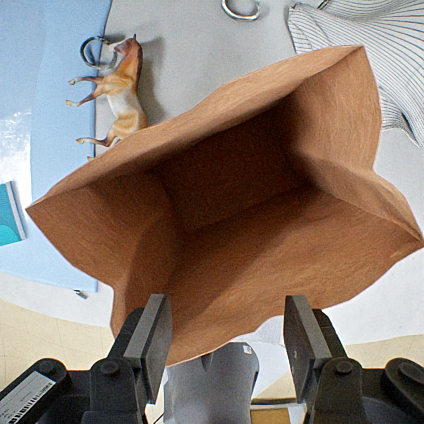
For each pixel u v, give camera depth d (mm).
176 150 415
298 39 458
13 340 1744
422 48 375
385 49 384
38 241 574
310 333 87
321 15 420
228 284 299
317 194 431
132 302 261
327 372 68
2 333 1735
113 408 57
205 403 528
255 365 687
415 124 458
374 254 224
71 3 460
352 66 192
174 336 255
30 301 612
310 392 75
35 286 601
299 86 314
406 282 577
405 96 422
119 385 66
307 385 79
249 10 466
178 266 418
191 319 266
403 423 59
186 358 217
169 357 226
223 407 522
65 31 474
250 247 352
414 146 510
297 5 430
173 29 478
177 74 497
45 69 493
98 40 453
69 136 523
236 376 609
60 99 507
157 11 469
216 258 366
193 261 410
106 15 467
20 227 557
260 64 489
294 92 341
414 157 515
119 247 266
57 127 520
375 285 578
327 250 268
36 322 1678
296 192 502
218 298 281
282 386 1728
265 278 268
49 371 64
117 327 222
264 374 731
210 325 242
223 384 575
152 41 484
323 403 57
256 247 345
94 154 530
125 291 240
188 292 320
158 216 394
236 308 257
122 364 74
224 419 502
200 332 237
